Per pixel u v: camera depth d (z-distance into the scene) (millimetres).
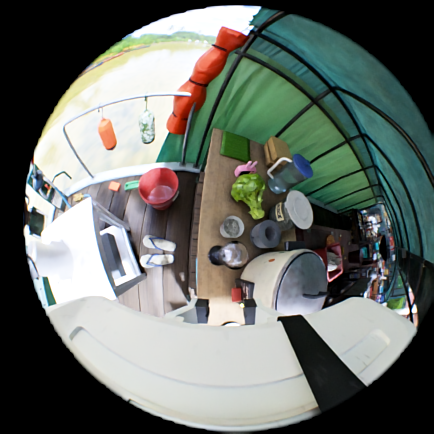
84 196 567
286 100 489
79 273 199
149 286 707
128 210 774
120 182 778
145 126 479
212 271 415
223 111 575
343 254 1268
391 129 142
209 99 515
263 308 81
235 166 577
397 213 627
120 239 593
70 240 204
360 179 1052
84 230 254
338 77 181
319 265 331
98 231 312
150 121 471
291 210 442
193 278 711
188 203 994
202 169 918
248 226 519
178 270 831
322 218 1752
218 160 548
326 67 159
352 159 806
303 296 260
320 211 1774
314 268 312
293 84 352
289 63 260
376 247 1908
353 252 1307
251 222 530
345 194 1509
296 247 361
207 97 504
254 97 503
